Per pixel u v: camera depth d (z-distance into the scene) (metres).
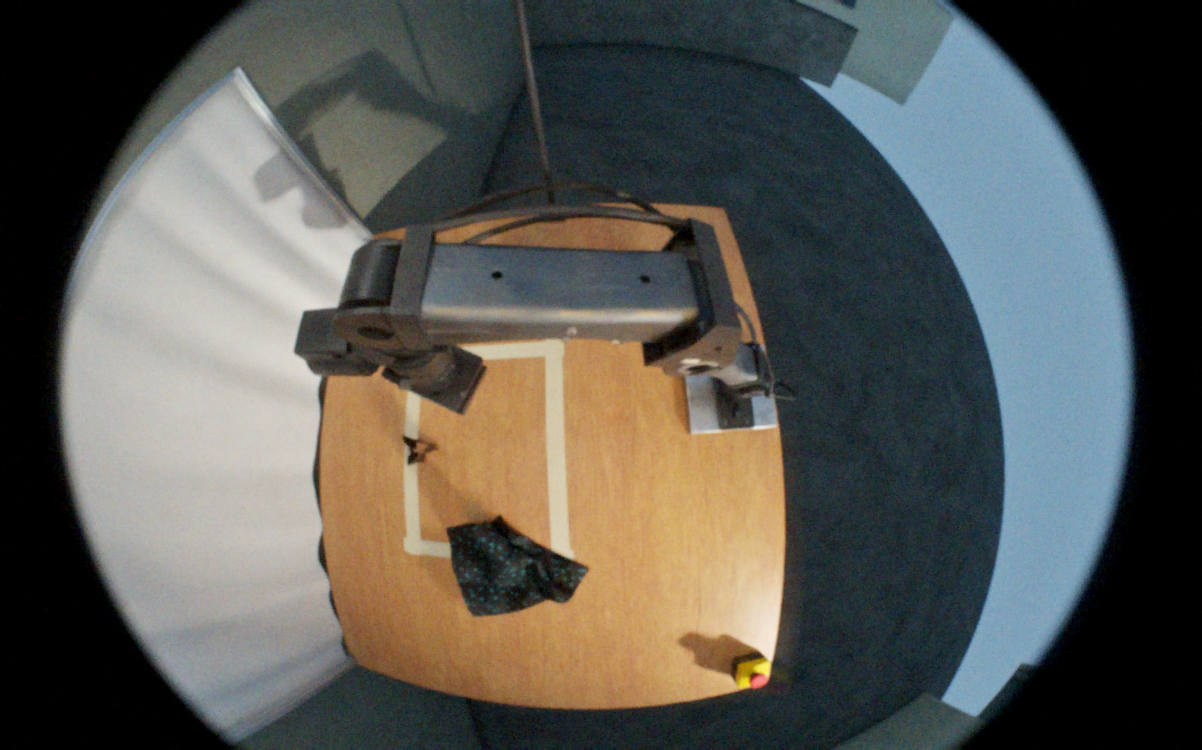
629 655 0.457
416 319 0.149
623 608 0.491
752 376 0.400
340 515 0.532
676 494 0.553
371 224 0.864
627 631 0.475
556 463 0.571
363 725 0.335
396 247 0.155
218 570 0.204
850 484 1.360
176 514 0.153
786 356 1.566
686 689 0.422
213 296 0.277
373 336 0.171
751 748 0.807
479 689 0.421
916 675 0.762
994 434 1.355
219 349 0.312
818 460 1.407
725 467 0.564
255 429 0.394
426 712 0.666
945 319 1.662
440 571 0.508
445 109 1.147
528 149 2.076
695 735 0.917
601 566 0.517
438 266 0.158
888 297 1.694
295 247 0.487
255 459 0.387
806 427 1.458
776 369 1.547
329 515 0.530
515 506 0.549
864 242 1.837
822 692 0.932
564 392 0.608
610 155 2.030
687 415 0.593
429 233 0.154
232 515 0.284
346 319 0.139
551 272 0.178
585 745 0.915
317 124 0.449
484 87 1.542
